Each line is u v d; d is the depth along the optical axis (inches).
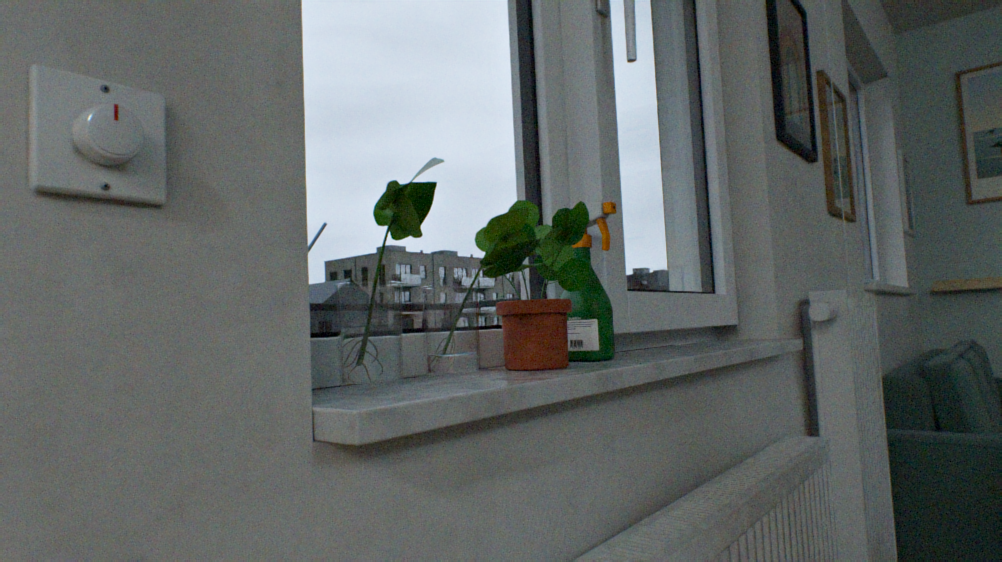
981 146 132.74
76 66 14.31
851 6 99.44
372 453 19.91
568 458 28.37
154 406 15.03
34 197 13.49
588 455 29.68
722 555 30.75
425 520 21.42
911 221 136.65
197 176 16.27
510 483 25.07
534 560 25.87
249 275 17.17
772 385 52.46
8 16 13.39
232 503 16.30
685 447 38.16
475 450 23.63
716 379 42.91
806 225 65.75
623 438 32.38
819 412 57.85
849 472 56.93
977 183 133.02
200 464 15.75
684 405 38.53
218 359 16.32
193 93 16.36
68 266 13.88
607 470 30.90
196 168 16.27
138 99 14.96
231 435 16.43
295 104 18.73
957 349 97.71
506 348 30.12
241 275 16.99
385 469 20.26
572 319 34.72
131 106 14.83
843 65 89.85
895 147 128.43
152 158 15.10
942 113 137.55
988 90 132.21
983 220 132.54
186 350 15.71
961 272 134.72
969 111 134.19
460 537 22.66
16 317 13.09
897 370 87.45
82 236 14.14
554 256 32.50
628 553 26.38
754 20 56.86
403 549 20.58
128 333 14.71
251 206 17.37
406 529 20.74
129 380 14.65
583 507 29.00
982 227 132.62
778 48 59.51
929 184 138.75
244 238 17.14
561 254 32.58
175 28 16.13
